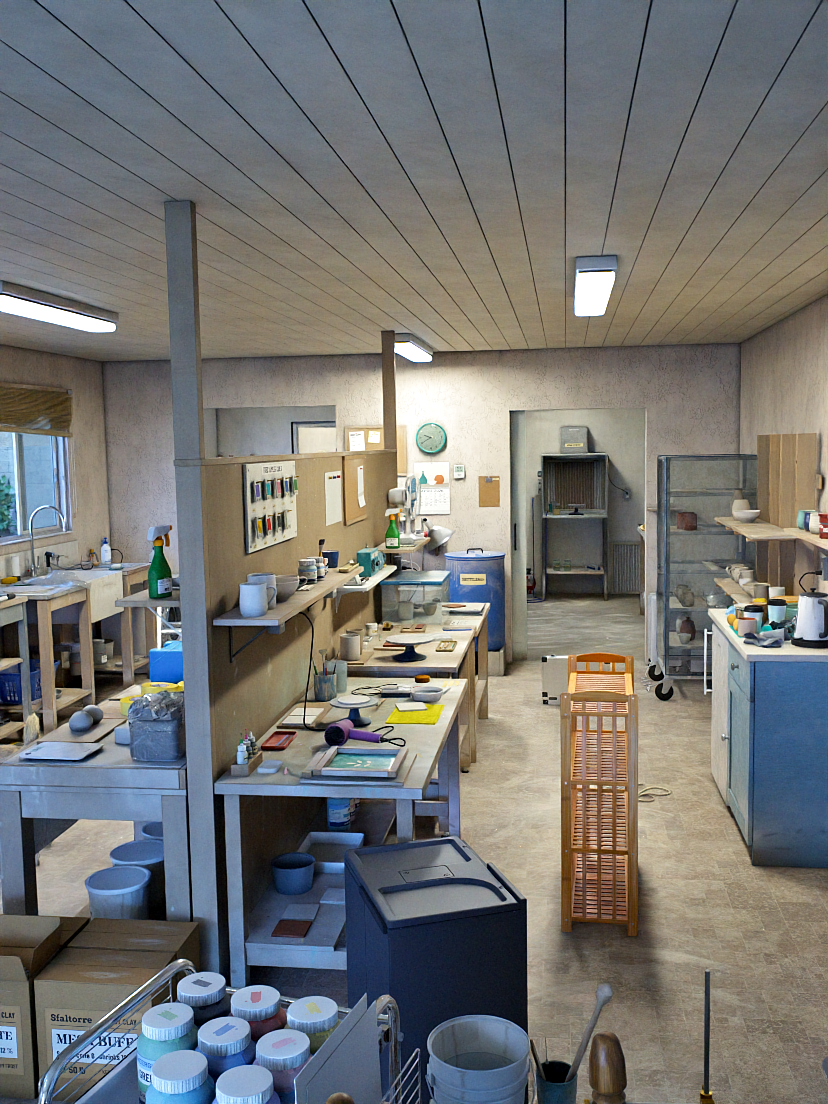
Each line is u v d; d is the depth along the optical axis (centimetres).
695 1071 305.0
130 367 883.8
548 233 372.6
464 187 303.5
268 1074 143.0
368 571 530.7
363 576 531.3
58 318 509.3
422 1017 268.4
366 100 224.8
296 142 255.1
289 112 232.0
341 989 354.5
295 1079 135.0
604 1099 142.3
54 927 312.4
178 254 314.9
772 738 444.5
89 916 376.3
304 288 493.1
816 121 245.6
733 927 394.2
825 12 182.4
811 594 453.9
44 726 669.3
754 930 391.5
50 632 664.5
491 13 180.3
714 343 819.1
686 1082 299.9
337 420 865.3
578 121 242.3
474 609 647.1
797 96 227.3
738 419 823.7
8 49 192.6
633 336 751.7
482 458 852.9
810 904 412.4
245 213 333.0
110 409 889.8
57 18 179.8
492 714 708.2
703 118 241.7
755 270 463.7
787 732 443.4
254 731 374.8
